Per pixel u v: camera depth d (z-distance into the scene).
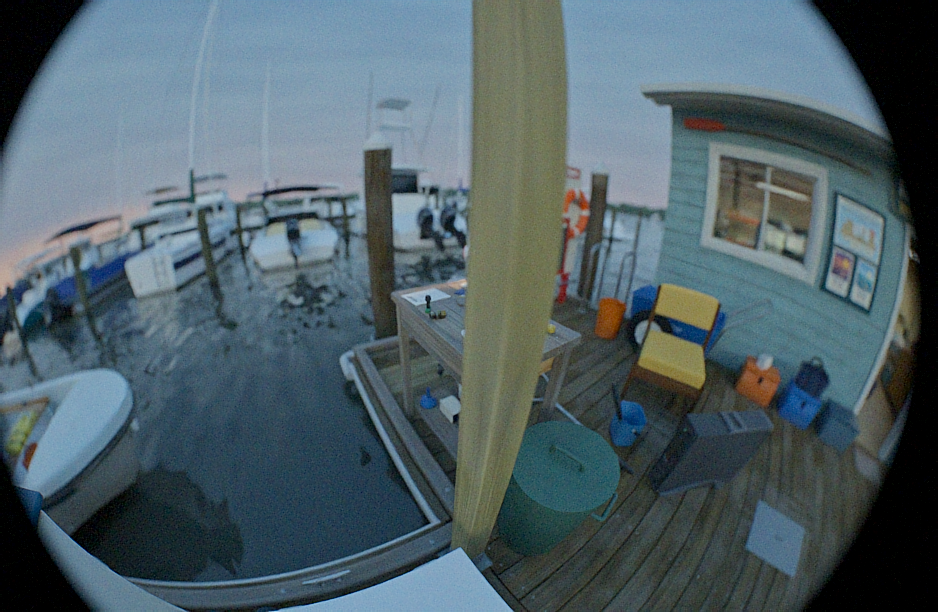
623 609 0.469
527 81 0.222
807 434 0.753
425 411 1.534
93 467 0.371
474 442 0.447
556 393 1.045
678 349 1.471
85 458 0.345
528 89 0.226
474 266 0.356
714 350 2.019
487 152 0.287
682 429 0.926
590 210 3.229
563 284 3.381
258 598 0.455
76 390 0.611
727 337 1.880
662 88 1.508
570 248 3.162
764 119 0.995
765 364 1.296
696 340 1.766
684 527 0.723
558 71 0.236
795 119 0.669
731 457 0.767
